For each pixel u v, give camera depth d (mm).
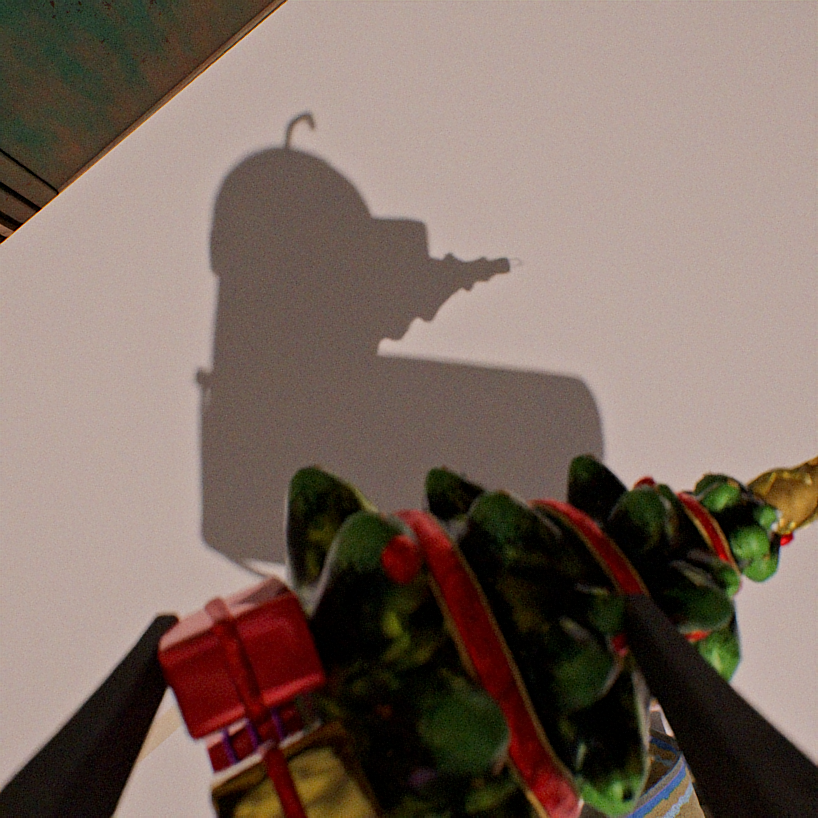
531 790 112
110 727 95
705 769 93
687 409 471
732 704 94
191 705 108
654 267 483
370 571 112
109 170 521
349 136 510
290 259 503
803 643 449
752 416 467
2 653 486
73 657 482
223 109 519
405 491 478
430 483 153
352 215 503
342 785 108
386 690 111
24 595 490
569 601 125
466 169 501
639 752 117
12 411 505
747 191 484
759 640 451
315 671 114
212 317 502
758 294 476
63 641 484
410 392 486
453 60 511
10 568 492
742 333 474
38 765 87
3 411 506
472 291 490
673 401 472
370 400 487
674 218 486
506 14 511
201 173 515
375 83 513
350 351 492
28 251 518
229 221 509
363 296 496
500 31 510
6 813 80
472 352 486
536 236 491
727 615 128
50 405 504
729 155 488
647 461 469
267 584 125
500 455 476
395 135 507
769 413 466
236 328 500
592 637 116
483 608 117
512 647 117
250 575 480
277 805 105
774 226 480
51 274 515
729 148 488
